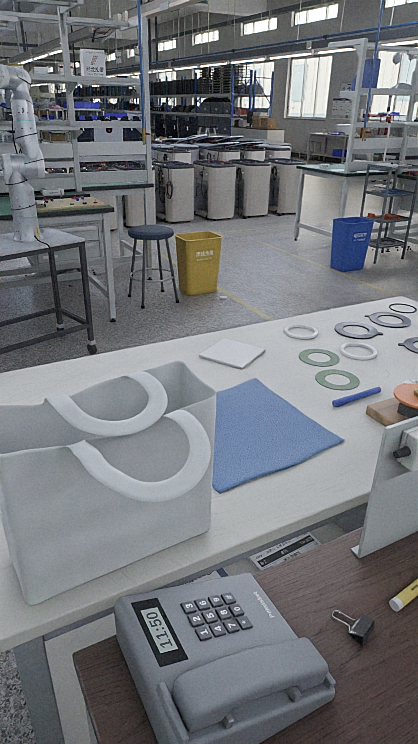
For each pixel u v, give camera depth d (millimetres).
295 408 1129
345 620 680
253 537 796
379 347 1438
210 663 528
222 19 17765
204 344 1437
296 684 546
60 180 3677
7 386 1206
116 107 20781
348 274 4717
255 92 13500
